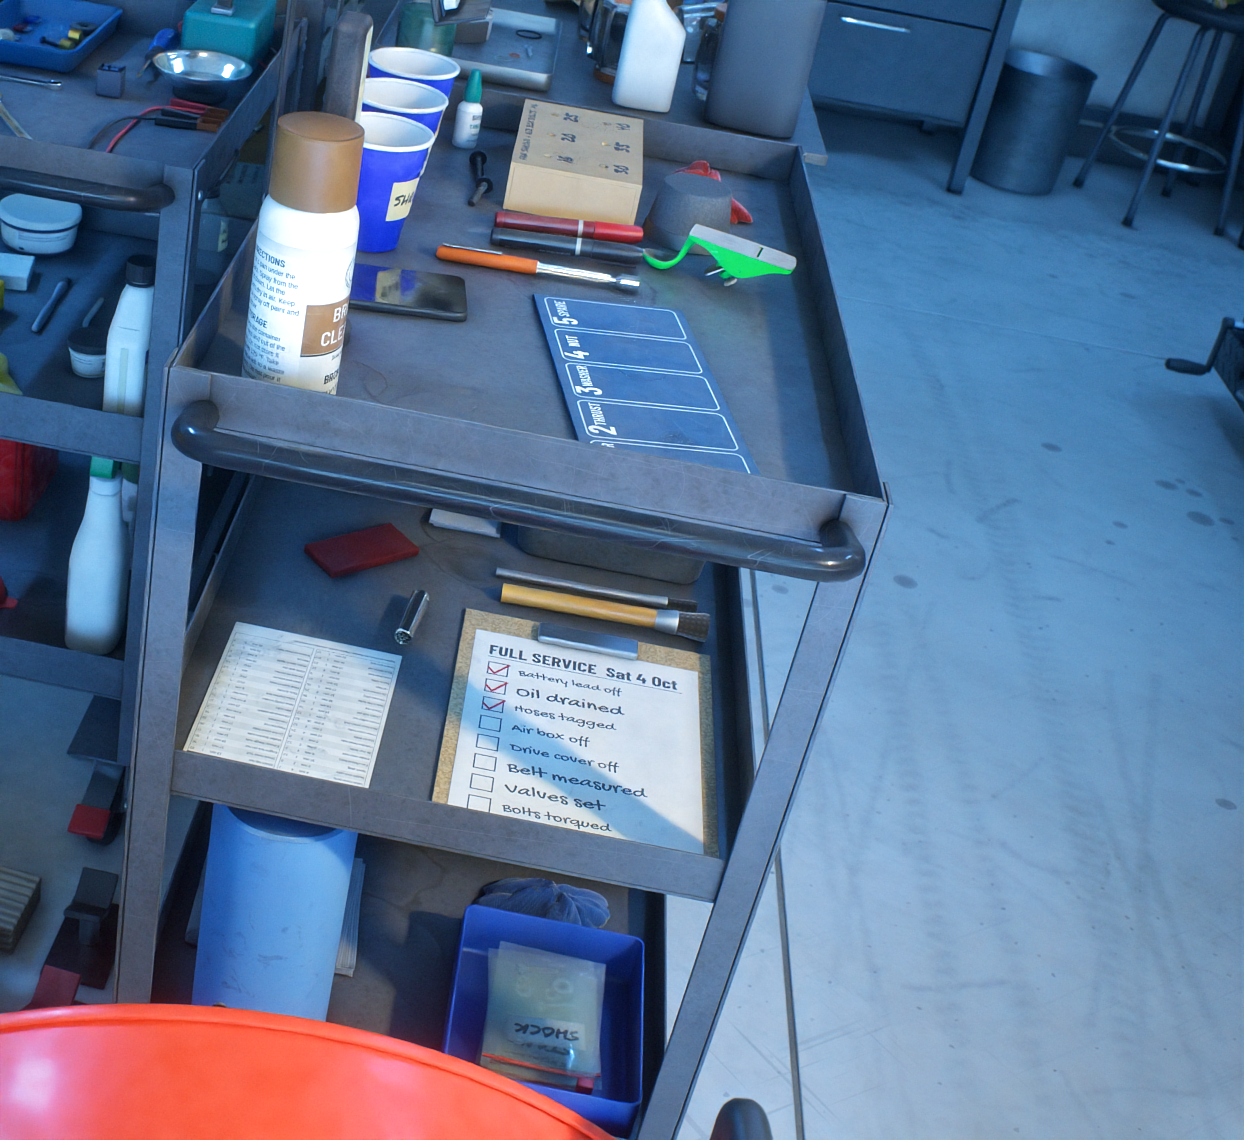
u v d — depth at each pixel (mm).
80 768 2062
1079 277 4065
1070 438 3262
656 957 1631
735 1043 1817
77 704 2167
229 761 1264
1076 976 1972
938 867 2113
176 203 1558
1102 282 4058
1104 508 3026
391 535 1625
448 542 1647
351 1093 792
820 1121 1738
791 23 1770
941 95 4392
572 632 1521
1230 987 1986
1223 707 2513
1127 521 2994
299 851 1321
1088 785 2301
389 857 1713
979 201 4466
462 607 1553
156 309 1612
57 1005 1667
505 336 1317
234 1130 759
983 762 2316
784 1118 1736
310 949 1385
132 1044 799
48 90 1830
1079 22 4792
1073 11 4780
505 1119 819
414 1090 806
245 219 2321
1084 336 3735
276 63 1883
